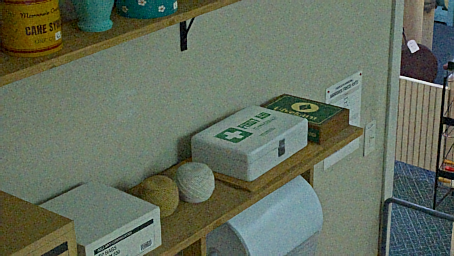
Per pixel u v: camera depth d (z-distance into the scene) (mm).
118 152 2020
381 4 2853
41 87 1789
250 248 2050
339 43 2699
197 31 2143
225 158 2076
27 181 1819
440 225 4919
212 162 2106
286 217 2160
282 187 2213
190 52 2140
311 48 2577
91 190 1863
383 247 3223
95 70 1899
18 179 1798
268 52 2406
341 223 2995
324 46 2633
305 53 2557
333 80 2723
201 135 2130
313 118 2301
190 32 2123
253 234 2070
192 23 2120
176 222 1911
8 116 1739
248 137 2114
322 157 2224
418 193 5274
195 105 2205
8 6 1560
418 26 6798
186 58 2134
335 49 2688
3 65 1553
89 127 1926
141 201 1813
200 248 2022
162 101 2101
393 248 4705
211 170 2008
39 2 1562
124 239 1733
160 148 2136
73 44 1656
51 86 1810
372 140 3020
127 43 1958
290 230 2162
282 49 2457
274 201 2165
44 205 1805
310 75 2608
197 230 1878
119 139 2012
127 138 2033
